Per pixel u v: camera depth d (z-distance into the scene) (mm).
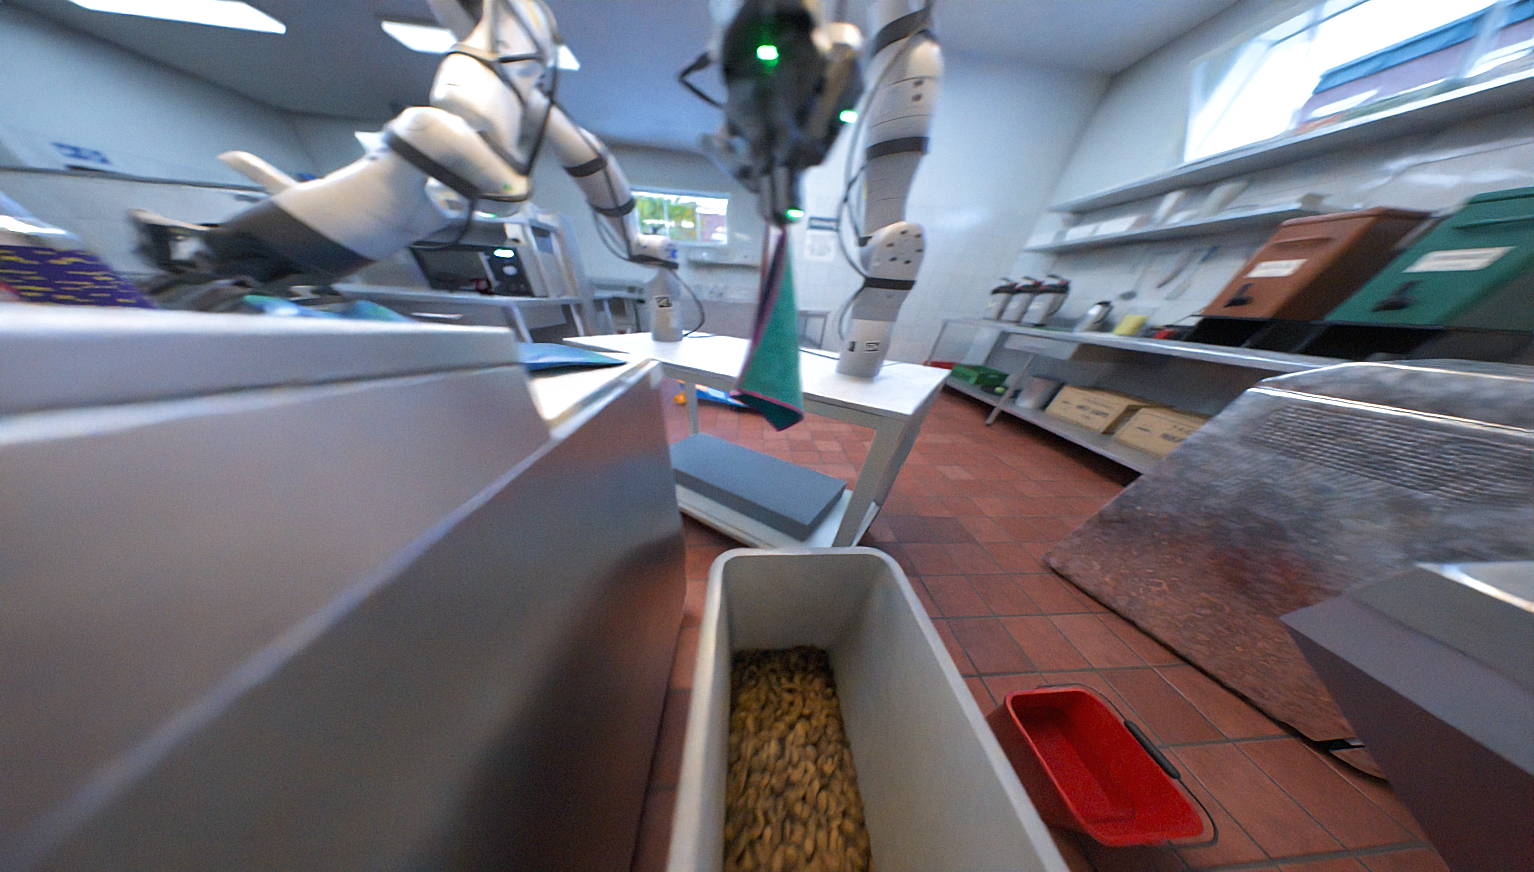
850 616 578
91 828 63
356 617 106
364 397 105
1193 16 1739
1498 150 1053
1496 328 925
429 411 127
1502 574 180
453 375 137
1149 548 829
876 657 475
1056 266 2555
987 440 2115
